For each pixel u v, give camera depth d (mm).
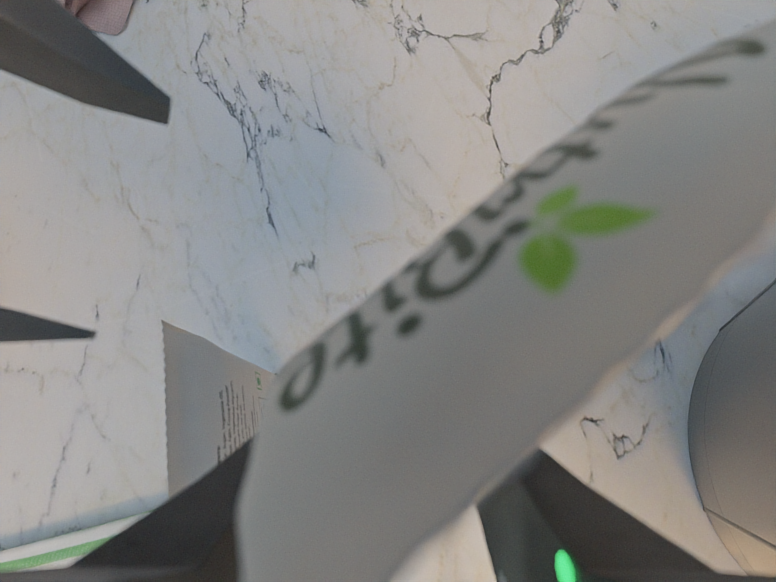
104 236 427
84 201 436
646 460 356
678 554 71
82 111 456
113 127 450
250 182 427
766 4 427
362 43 448
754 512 257
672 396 364
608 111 58
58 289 420
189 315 406
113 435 390
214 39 462
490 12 445
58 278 422
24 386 404
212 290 409
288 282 405
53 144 451
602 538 74
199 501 82
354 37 450
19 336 84
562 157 53
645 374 369
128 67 92
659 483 352
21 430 396
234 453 97
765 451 235
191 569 67
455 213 407
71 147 449
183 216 425
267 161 430
